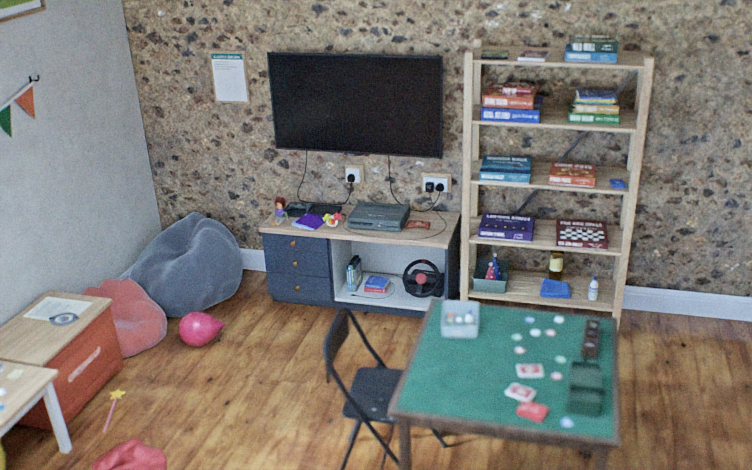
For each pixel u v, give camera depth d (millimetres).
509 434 2552
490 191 4437
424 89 4105
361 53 4257
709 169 4029
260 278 5012
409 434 2676
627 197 4140
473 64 3740
